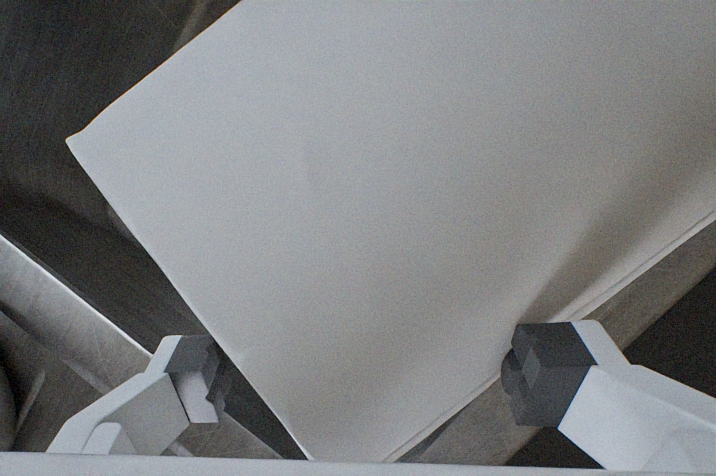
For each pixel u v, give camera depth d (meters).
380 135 0.070
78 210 0.411
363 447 0.092
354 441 0.089
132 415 0.091
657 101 0.075
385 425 0.090
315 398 0.079
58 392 0.289
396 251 0.073
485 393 0.213
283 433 0.272
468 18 0.070
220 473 0.061
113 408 0.087
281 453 0.250
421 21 0.071
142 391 0.091
